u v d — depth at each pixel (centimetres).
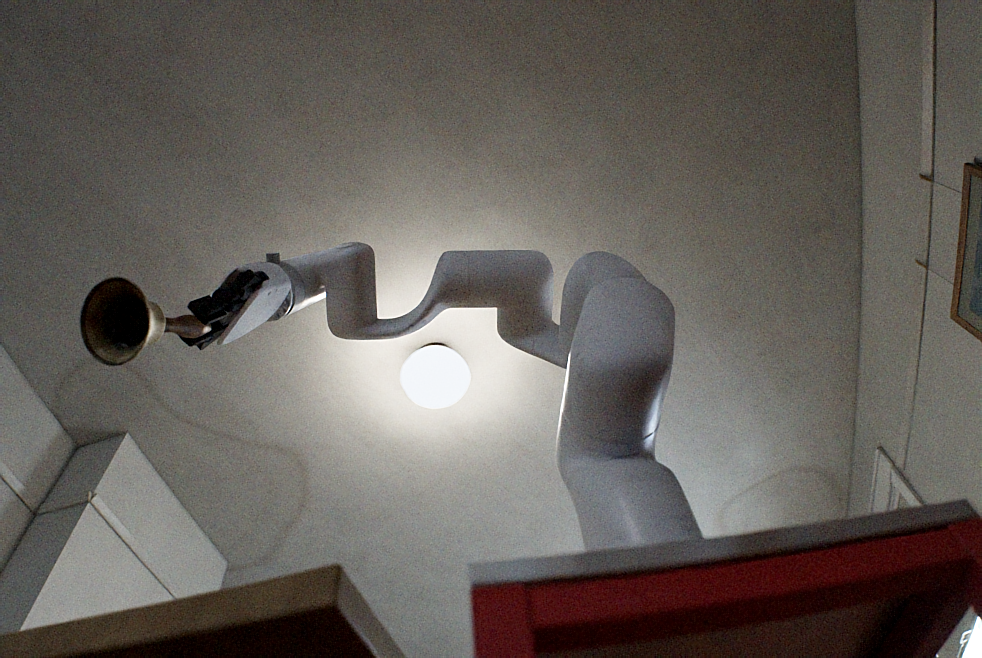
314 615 34.5
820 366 310.0
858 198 263.3
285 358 277.6
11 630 194.7
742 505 357.7
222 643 35.4
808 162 252.7
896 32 201.6
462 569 361.1
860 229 271.4
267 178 235.8
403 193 244.8
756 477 346.7
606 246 264.8
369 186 241.9
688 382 306.3
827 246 274.4
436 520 338.1
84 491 257.2
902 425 276.9
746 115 240.4
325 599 34.5
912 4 187.9
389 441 307.1
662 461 331.9
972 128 180.7
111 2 195.6
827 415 328.2
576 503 54.7
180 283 253.9
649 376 54.1
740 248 271.1
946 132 194.0
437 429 306.0
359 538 340.3
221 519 324.6
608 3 214.8
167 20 201.6
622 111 236.0
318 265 89.2
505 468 323.2
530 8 213.6
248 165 232.3
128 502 275.3
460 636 396.3
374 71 219.9
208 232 244.1
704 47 225.4
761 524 368.9
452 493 328.8
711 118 240.0
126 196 232.3
